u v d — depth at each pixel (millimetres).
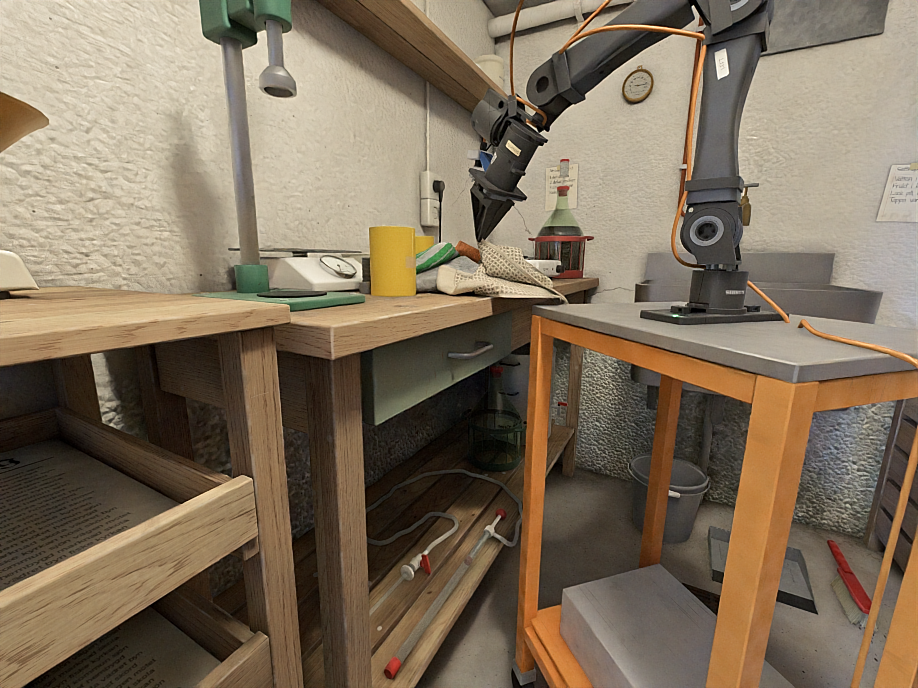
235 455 372
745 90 497
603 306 691
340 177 1014
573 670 703
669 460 834
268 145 833
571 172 1622
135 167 637
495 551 975
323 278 713
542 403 711
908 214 1193
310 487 1034
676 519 1313
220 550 338
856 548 1330
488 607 1089
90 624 263
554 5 1481
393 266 671
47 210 554
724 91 486
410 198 1278
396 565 926
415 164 1284
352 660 512
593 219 1618
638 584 764
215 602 821
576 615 712
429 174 1290
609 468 1761
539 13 1511
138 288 659
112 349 253
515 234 1782
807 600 1113
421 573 903
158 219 670
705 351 380
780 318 538
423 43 1050
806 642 997
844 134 1234
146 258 664
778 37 1257
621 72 1486
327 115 956
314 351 392
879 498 1292
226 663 366
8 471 453
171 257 696
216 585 831
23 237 536
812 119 1262
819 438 1391
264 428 368
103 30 586
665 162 1467
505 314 855
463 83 1284
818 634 1019
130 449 444
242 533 355
